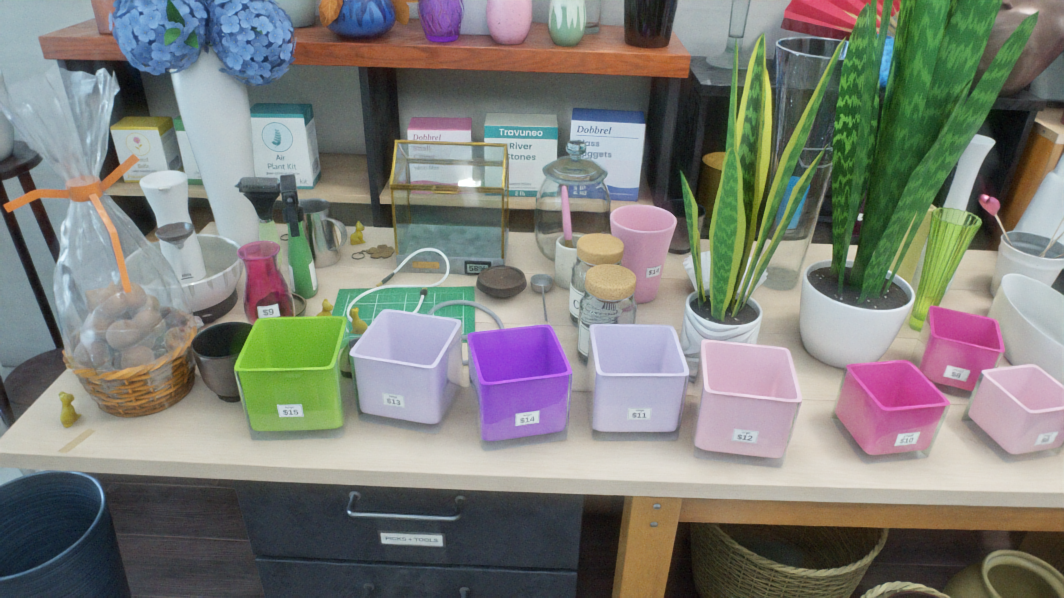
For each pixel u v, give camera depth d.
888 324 1.045
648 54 1.339
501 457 0.927
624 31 1.392
